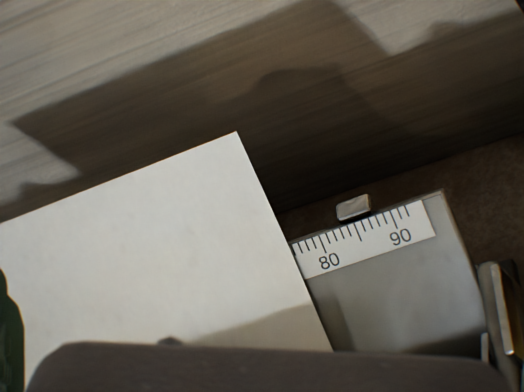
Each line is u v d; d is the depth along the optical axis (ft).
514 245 1.779
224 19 1.745
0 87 1.847
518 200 1.808
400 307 1.436
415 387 0.284
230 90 1.867
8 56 1.793
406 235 1.412
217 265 1.484
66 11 1.723
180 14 1.735
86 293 1.543
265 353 0.299
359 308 1.451
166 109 1.898
